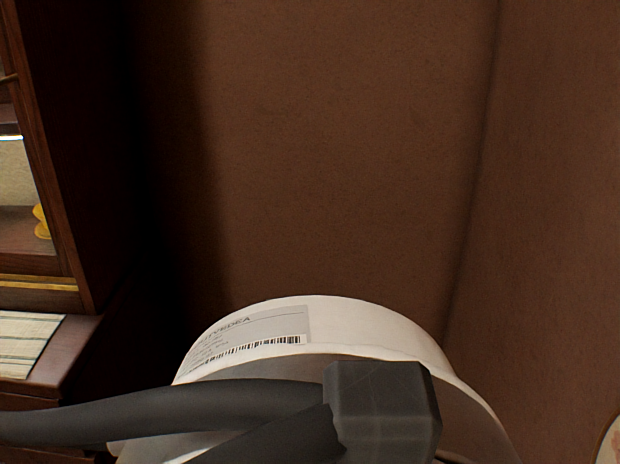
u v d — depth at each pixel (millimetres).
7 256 681
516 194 615
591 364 403
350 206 873
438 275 936
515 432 573
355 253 926
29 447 661
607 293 383
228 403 50
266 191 872
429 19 690
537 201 545
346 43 722
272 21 713
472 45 704
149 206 888
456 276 934
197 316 1049
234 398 50
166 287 970
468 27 690
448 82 739
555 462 454
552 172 503
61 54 562
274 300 123
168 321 984
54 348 630
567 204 466
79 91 614
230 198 886
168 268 985
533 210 557
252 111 794
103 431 58
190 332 1077
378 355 71
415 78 741
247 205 891
